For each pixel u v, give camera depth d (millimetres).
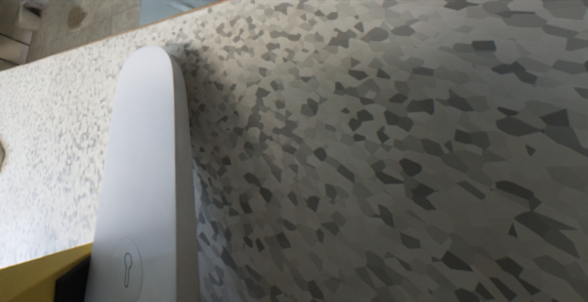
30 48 2402
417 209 53
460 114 53
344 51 72
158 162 81
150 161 84
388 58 64
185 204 72
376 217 57
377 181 59
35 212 177
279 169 75
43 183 182
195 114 103
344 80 70
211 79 102
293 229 68
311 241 64
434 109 56
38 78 261
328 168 66
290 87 79
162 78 99
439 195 52
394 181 57
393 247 54
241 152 84
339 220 62
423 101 58
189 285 62
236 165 84
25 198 196
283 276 66
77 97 184
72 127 176
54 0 2303
